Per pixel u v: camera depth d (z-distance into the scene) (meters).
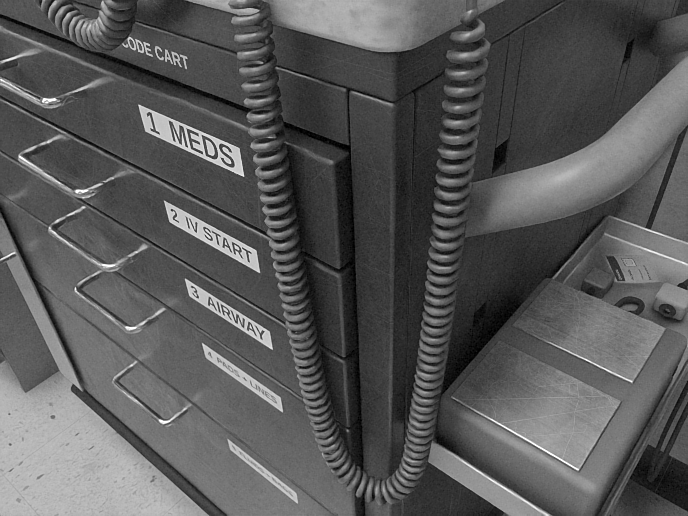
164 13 0.408
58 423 1.277
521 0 0.384
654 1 0.594
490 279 0.539
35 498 1.150
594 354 0.545
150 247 0.588
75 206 0.662
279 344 0.517
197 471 0.888
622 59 0.587
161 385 0.790
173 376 0.740
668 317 0.671
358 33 0.302
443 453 0.528
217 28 0.381
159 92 0.441
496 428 0.494
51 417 1.289
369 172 0.358
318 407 0.492
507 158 0.464
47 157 0.641
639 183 0.847
